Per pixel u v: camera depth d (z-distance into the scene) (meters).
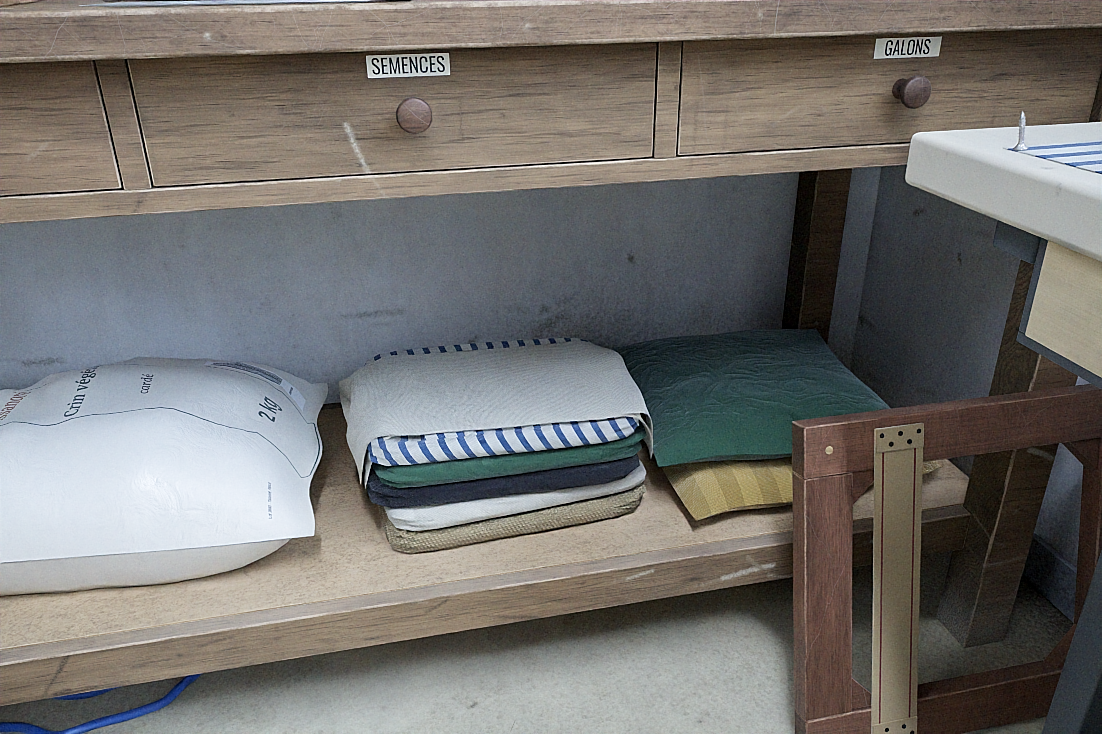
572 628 1.259
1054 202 0.528
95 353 1.442
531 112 0.781
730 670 1.183
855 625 1.259
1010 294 1.325
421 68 0.744
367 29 0.684
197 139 0.729
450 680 1.172
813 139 0.852
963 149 0.605
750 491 1.148
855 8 0.763
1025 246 0.609
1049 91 0.887
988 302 1.374
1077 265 0.541
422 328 1.551
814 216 1.500
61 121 0.701
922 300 1.538
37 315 1.396
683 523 1.151
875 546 0.994
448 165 0.784
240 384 1.151
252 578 1.059
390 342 1.549
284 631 0.999
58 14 0.634
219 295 1.446
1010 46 0.856
